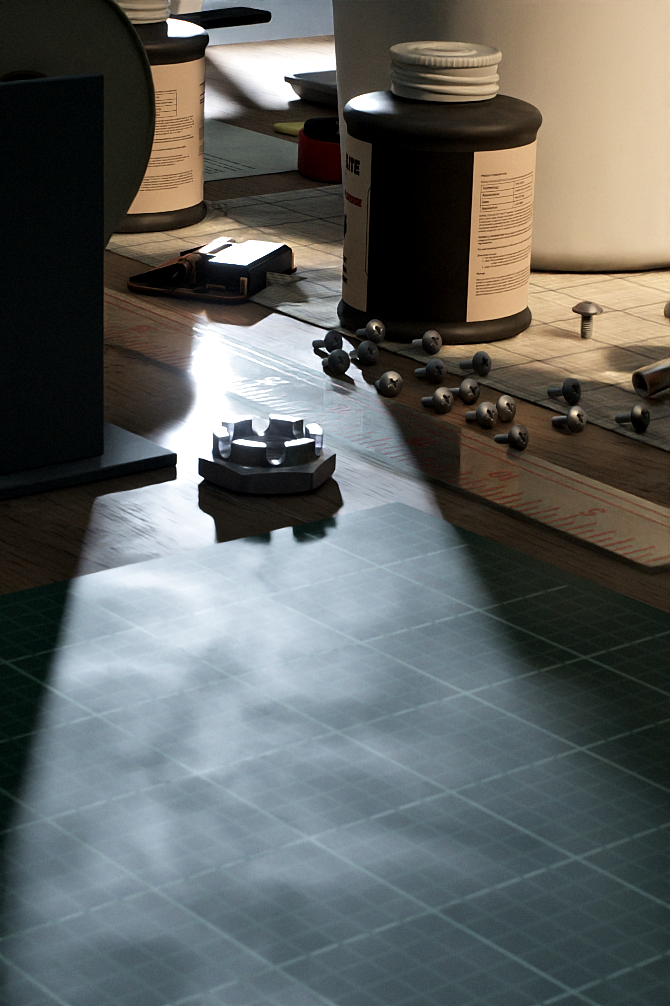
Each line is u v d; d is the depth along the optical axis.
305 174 1.516
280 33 2.205
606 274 1.305
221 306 1.229
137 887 0.659
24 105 0.927
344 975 0.619
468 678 0.796
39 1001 0.603
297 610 0.846
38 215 0.943
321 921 0.644
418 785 0.721
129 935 0.635
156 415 1.059
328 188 1.486
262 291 1.251
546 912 0.652
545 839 0.691
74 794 0.710
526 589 0.871
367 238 1.167
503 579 0.879
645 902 0.659
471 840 0.690
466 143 1.138
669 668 0.808
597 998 0.612
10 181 0.932
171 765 0.729
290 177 1.518
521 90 1.260
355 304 1.183
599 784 0.725
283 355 1.150
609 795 0.719
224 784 0.718
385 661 0.807
